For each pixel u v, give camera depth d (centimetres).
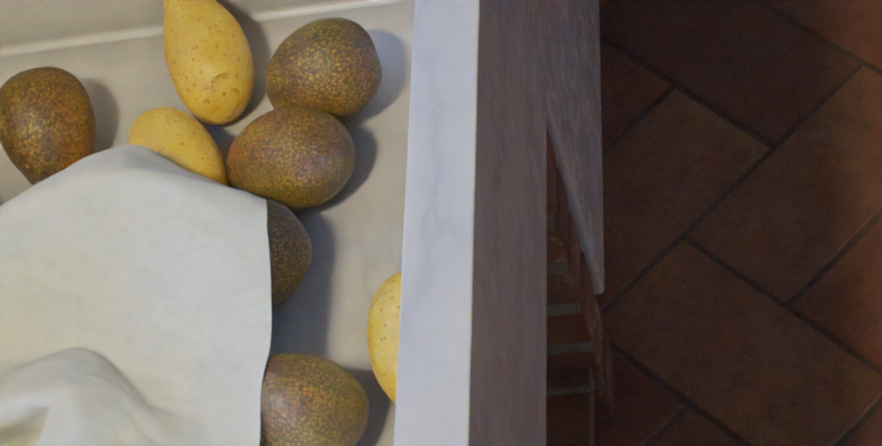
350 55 154.3
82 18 169.4
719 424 218.9
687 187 236.7
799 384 219.3
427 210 126.7
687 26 249.8
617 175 239.7
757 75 243.4
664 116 243.0
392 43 163.6
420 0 136.4
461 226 125.5
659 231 234.1
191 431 137.8
